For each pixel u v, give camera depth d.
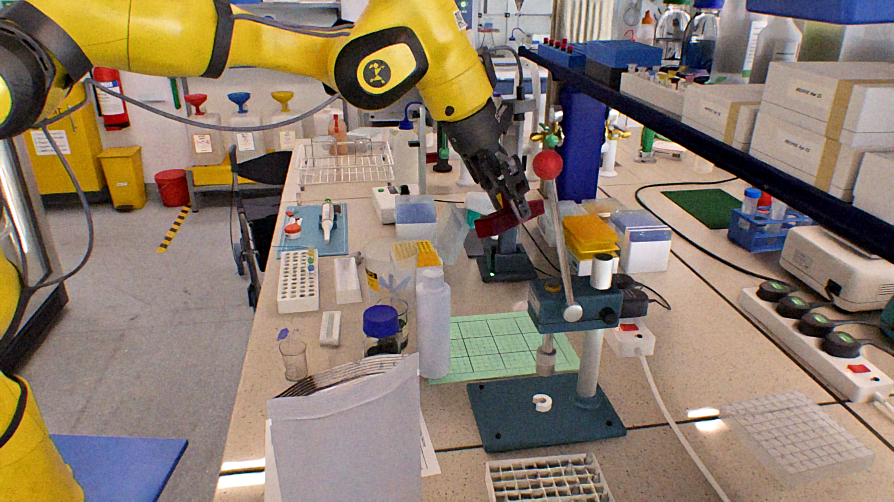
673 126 0.759
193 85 3.833
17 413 0.765
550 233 1.307
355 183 1.693
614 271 1.208
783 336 0.990
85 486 0.923
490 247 1.301
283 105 3.753
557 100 1.481
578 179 1.520
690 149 0.884
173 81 3.776
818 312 1.077
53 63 0.585
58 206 3.973
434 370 0.885
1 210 0.752
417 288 0.849
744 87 0.739
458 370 0.919
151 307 2.815
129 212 3.879
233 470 0.740
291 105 3.984
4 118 0.563
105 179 3.938
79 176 3.779
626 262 1.207
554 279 0.768
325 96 3.994
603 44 1.050
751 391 0.878
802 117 0.557
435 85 0.739
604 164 1.747
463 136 0.779
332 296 1.125
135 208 3.925
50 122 0.652
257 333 1.012
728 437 0.792
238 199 2.642
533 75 1.628
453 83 0.735
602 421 0.798
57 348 2.509
